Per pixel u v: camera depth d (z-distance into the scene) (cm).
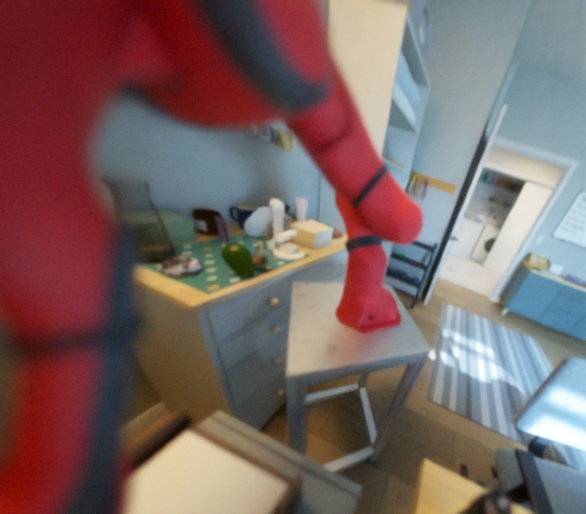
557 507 68.5
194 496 29.6
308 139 26.9
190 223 65.0
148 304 53.6
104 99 11.5
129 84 16.9
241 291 56.4
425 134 188.4
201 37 12.7
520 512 43.9
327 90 18.0
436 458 111.8
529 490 54.7
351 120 27.2
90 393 11.2
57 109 9.6
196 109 17.5
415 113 153.3
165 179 65.8
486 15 147.3
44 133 9.2
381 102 103.2
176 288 48.8
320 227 94.0
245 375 72.5
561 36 167.3
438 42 160.1
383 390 137.2
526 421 77.4
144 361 73.6
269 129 81.9
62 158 9.8
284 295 75.9
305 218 99.0
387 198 38.0
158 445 32.5
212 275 56.4
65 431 10.6
